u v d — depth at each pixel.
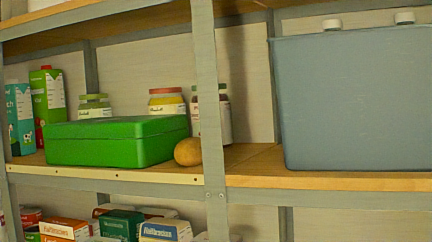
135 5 0.656
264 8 0.875
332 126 0.563
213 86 0.602
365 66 0.530
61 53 1.189
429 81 0.495
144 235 0.863
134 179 0.690
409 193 0.497
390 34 0.509
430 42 0.487
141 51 1.077
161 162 0.746
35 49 1.211
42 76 1.073
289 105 0.586
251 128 0.959
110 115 1.028
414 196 0.494
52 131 0.788
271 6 0.856
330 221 0.895
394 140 0.527
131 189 0.699
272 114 0.932
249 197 0.600
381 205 0.515
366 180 0.519
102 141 0.729
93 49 1.135
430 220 0.795
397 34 0.505
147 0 0.645
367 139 0.543
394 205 0.507
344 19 0.836
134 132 0.693
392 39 0.509
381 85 0.524
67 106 1.224
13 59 1.299
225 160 0.735
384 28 0.506
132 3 0.659
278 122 0.894
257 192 0.593
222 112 0.847
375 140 0.538
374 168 0.544
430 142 0.505
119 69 1.117
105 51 1.133
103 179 0.727
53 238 0.885
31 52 1.252
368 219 0.856
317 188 0.550
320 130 0.571
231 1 0.782
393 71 0.515
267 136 0.943
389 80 0.519
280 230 0.937
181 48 1.021
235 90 0.967
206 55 0.602
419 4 0.746
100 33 1.042
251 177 0.593
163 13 0.852
